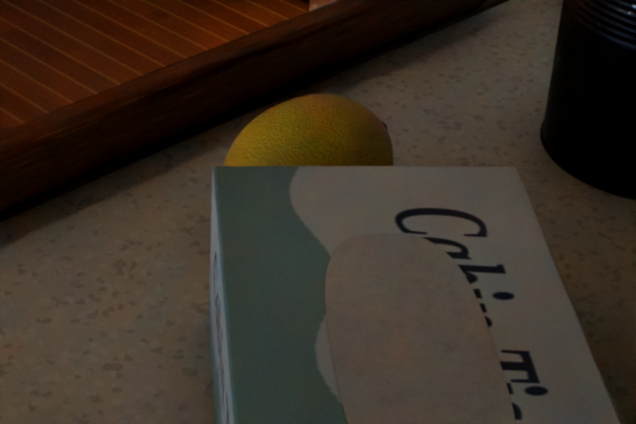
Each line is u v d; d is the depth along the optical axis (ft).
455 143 2.191
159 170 2.070
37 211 1.959
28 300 1.784
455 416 1.294
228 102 2.183
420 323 1.412
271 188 1.611
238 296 1.433
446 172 1.665
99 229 1.931
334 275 1.473
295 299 1.435
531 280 1.488
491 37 2.528
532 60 2.460
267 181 1.624
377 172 1.655
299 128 1.826
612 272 1.918
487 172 1.671
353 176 1.644
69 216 1.953
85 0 9.540
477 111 2.285
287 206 1.581
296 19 2.277
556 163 2.153
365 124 1.858
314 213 1.573
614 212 2.050
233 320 1.399
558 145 2.146
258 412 1.285
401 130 2.215
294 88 2.309
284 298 1.435
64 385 1.649
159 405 1.631
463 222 1.576
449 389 1.327
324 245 1.520
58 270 1.844
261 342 1.372
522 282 1.484
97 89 8.464
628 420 1.655
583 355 1.384
